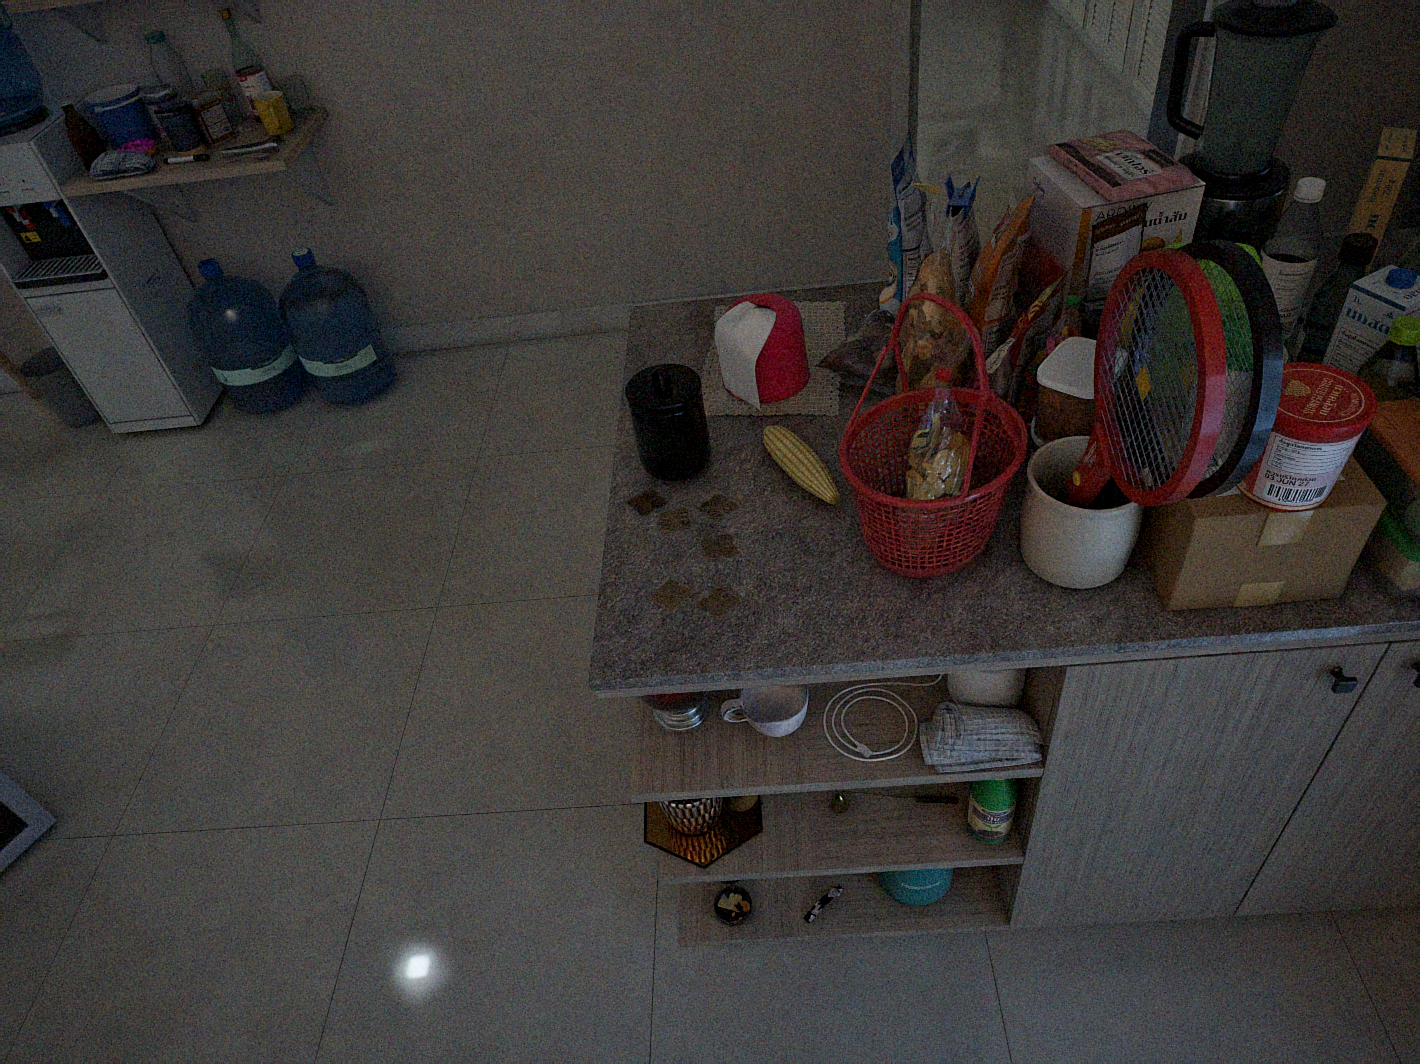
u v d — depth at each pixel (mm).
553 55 2725
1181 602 1121
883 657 1131
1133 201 1379
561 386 3133
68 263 2835
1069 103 4280
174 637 2508
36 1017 1819
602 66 2746
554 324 3316
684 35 2690
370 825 2040
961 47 4922
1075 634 1124
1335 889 1542
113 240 2813
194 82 2770
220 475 2995
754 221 3073
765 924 1672
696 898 1720
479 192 3002
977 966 1698
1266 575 1090
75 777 2217
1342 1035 1555
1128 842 1433
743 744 1374
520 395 3123
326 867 1980
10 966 1900
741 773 1340
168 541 2792
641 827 1966
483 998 1754
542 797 2042
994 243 1394
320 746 2203
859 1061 1610
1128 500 1169
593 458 2846
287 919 1907
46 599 2671
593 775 2067
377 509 2789
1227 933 1689
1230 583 1099
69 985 1858
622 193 3007
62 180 2625
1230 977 1638
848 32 2687
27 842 2073
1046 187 1464
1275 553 1065
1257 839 1429
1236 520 1032
